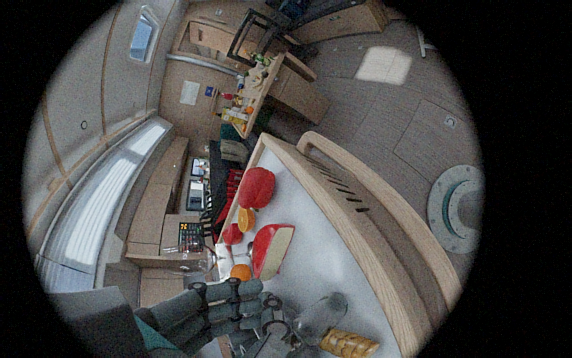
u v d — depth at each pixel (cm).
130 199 69.7
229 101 186.7
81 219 29.5
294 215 20.0
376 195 13.1
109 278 31.4
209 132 215.7
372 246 8.3
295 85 75.9
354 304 8.3
